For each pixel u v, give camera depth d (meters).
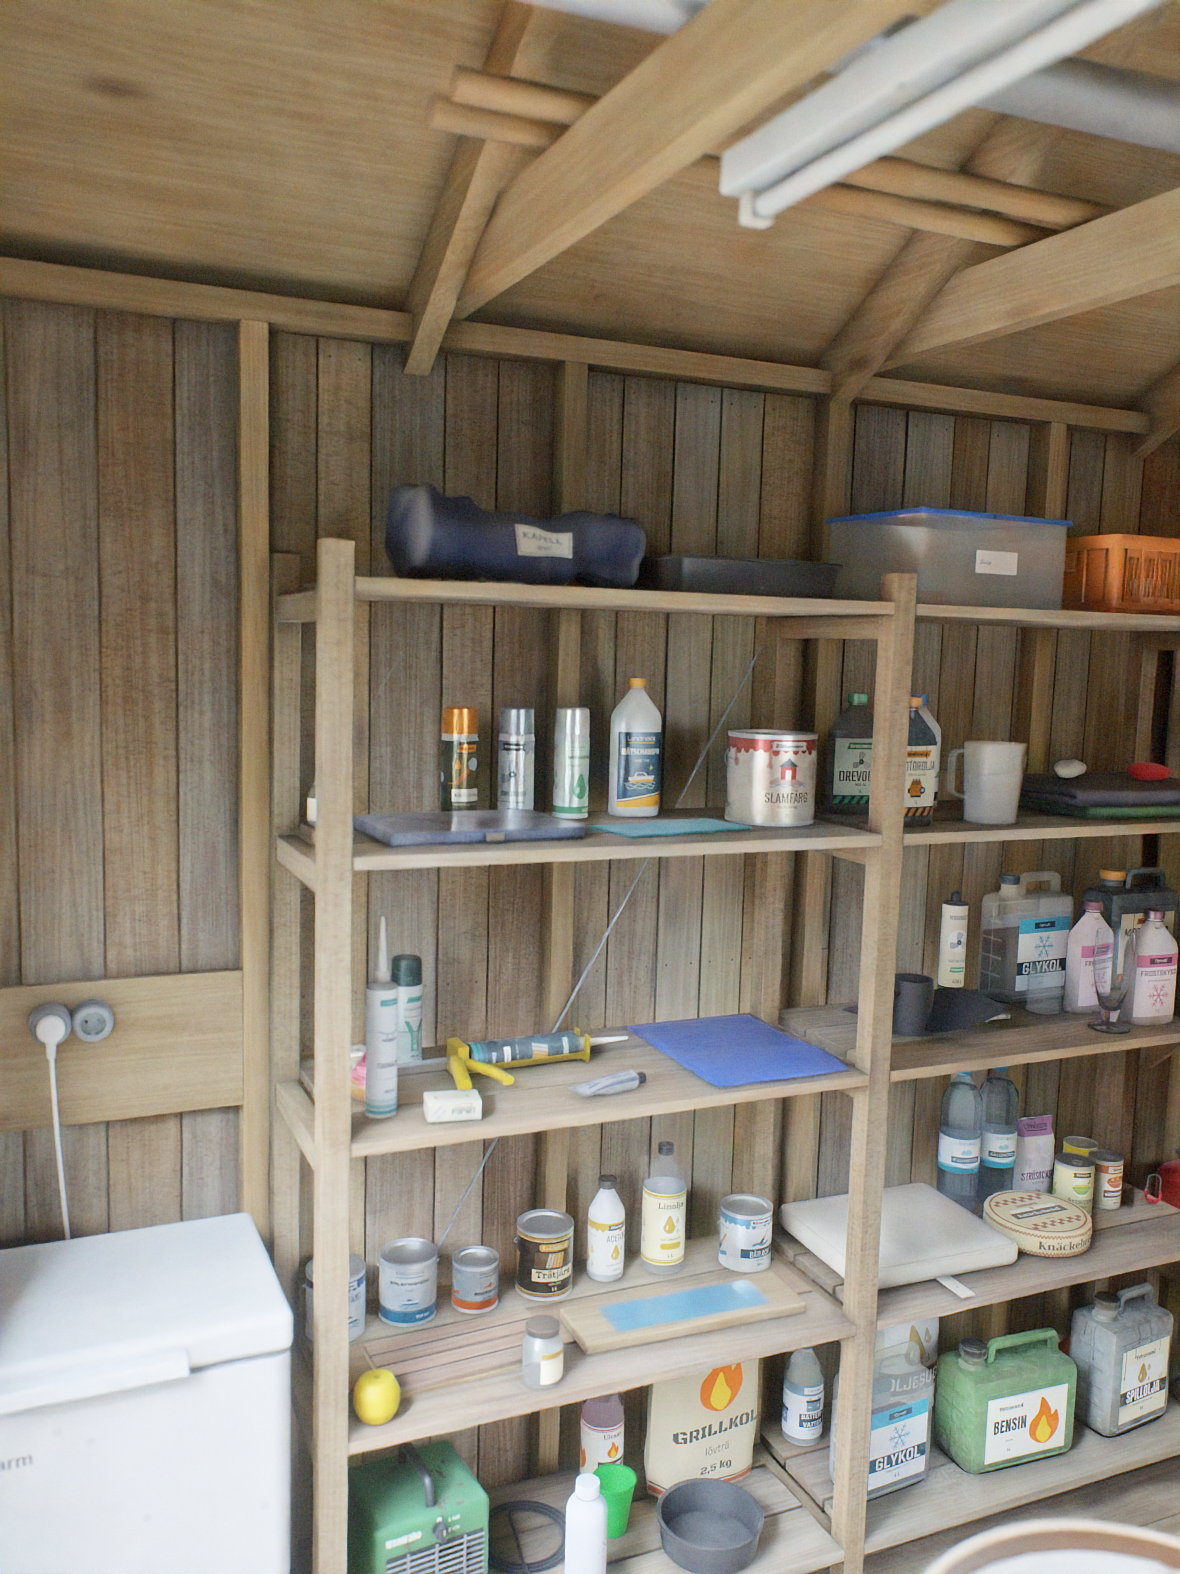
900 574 2.184
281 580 2.120
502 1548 2.365
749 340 2.507
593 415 2.414
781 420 2.580
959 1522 2.495
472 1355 2.167
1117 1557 1.359
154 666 2.144
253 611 2.153
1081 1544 1.366
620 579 2.069
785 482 2.600
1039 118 1.642
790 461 2.599
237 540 2.169
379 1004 1.986
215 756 2.201
